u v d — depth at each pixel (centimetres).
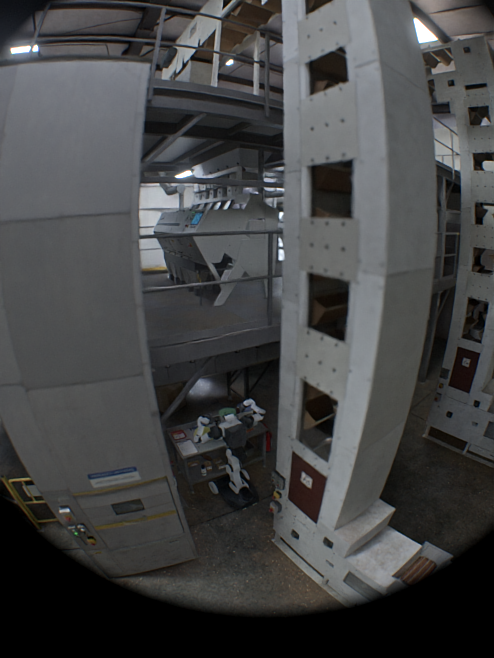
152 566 201.4
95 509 169.3
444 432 455.0
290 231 207.4
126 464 183.2
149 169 629.1
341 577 171.8
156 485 200.8
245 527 294.7
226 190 527.1
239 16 262.6
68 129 137.4
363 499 195.9
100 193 156.6
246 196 451.9
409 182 151.0
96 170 152.6
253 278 339.0
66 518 143.2
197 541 263.2
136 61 149.7
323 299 233.6
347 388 173.1
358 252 160.7
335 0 138.8
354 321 166.4
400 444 447.6
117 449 178.7
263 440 407.7
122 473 181.3
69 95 132.1
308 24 163.7
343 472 176.4
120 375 177.1
